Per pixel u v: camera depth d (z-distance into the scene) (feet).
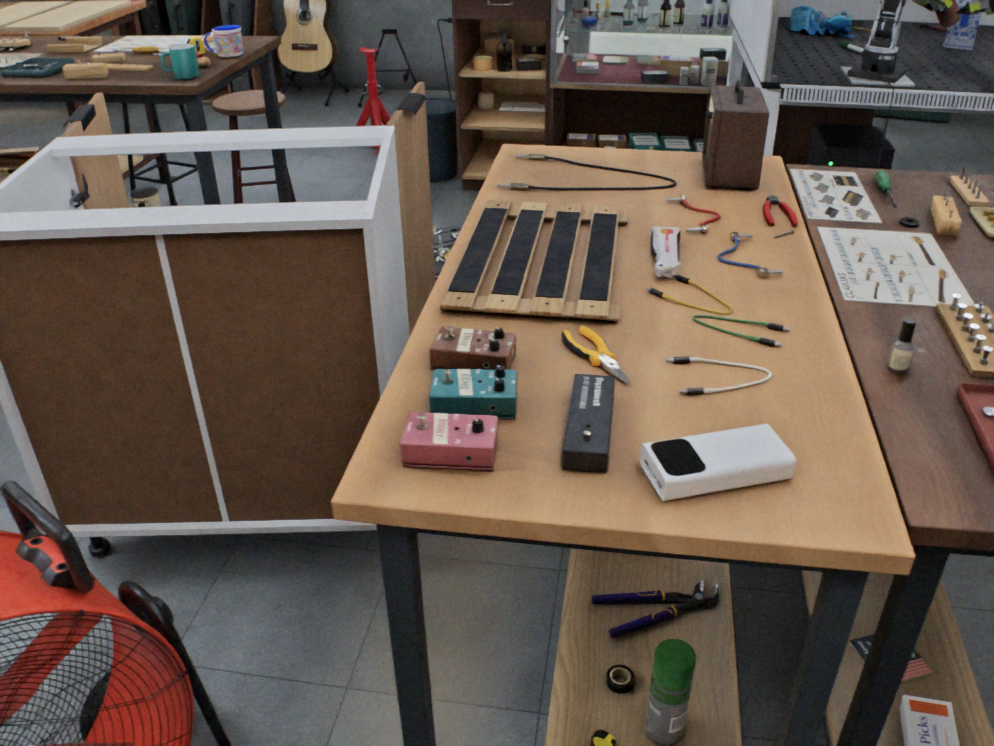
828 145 9.860
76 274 5.387
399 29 18.074
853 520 3.189
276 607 6.522
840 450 3.541
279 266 5.408
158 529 6.437
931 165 14.509
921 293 4.679
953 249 5.154
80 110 7.318
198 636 6.288
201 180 9.243
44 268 5.357
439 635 6.288
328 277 5.460
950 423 3.684
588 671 5.261
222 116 17.305
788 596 6.548
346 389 5.911
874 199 5.826
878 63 8.320
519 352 4.214
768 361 4.119
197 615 6.457
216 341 5.678
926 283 4.778
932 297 4.640
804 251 5.140
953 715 4.801
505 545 7.059
